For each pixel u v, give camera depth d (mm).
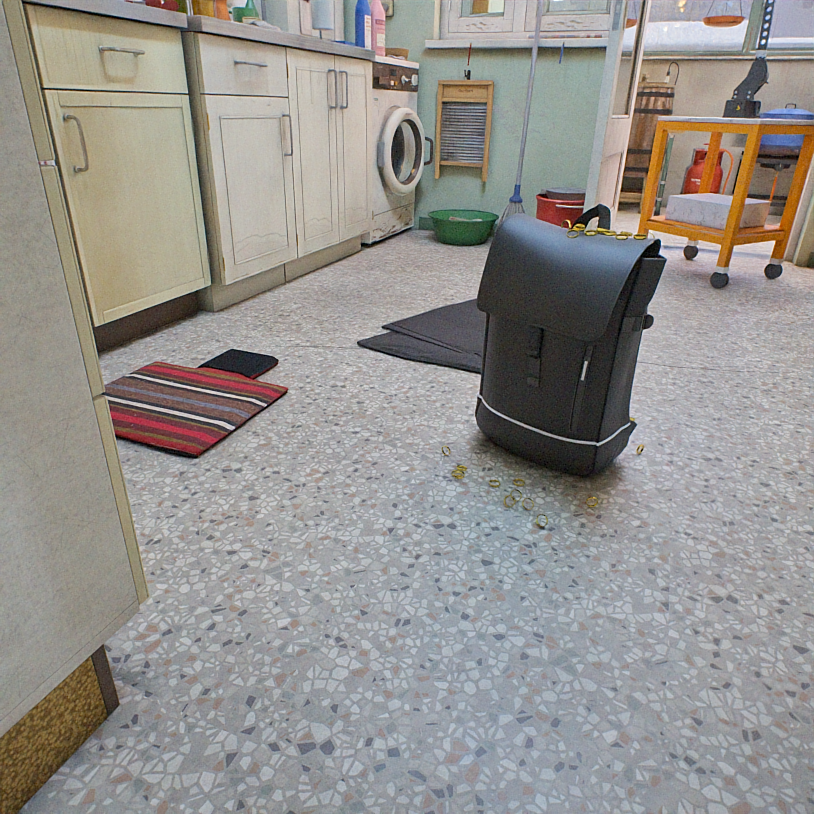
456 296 2337
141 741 688
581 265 1051
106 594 675
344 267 2710
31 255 521
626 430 1229
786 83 4108
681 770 673
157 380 1524
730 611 890
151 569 940
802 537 1051
